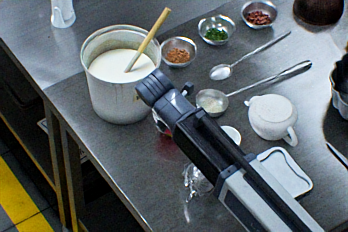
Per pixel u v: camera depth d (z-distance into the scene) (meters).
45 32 2.857
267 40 2.841
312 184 2.425
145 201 2.473
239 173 1.881
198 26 2.815
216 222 2.433
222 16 2.842
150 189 2.497
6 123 3.416
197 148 1.914
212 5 2.934
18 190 3.473
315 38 2.847
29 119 3.398
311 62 2.769
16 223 3.383
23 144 3.335
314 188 2.502
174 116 1.953
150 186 2.503
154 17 2.900
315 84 2.732
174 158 2.561
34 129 3.369
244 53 2.807
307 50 2.816
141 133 2.615
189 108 1.959
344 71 2.711
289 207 1.823
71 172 2.943
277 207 1.849
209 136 1.926
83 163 3.276
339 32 2.864
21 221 3.388
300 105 2.682
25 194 3.462
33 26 2.873
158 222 2.432
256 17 2.869
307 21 2.882
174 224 2.429
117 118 2.611
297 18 2.900
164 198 2.479
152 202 2.471
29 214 3.407
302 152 2.577
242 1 2.946
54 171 3.103
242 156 1.871
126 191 2.493
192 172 2.397
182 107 1.957
